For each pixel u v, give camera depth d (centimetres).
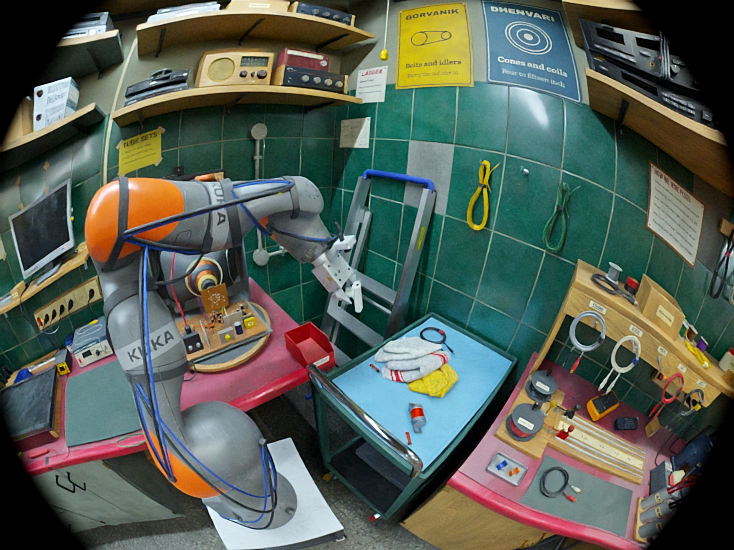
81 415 28.0
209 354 69.1
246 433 36.1
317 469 111.7
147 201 25.2
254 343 78.7
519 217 73.5
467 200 85.9
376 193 116.3
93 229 18.5
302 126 110.6
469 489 39.1
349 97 91.8
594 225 54.1
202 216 36.1
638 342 30.8
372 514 89.3
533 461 41.9
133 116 45.1
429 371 73.3
